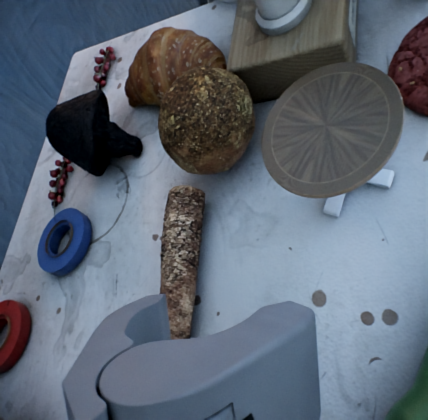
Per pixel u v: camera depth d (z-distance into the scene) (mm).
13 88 752
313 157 285
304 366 203
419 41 337
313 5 361
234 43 394
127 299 405
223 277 360
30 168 770
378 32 378
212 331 346
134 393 155
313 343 220
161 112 363
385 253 301
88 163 445
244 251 360
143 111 507
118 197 469
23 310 458
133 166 477
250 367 168
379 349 279
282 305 226
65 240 486
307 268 325
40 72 812
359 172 264
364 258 307
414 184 309
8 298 497
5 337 472
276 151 303
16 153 747
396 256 296
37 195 550
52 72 837
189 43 448
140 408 149
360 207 323
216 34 493
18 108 759
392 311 284
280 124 311
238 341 181
